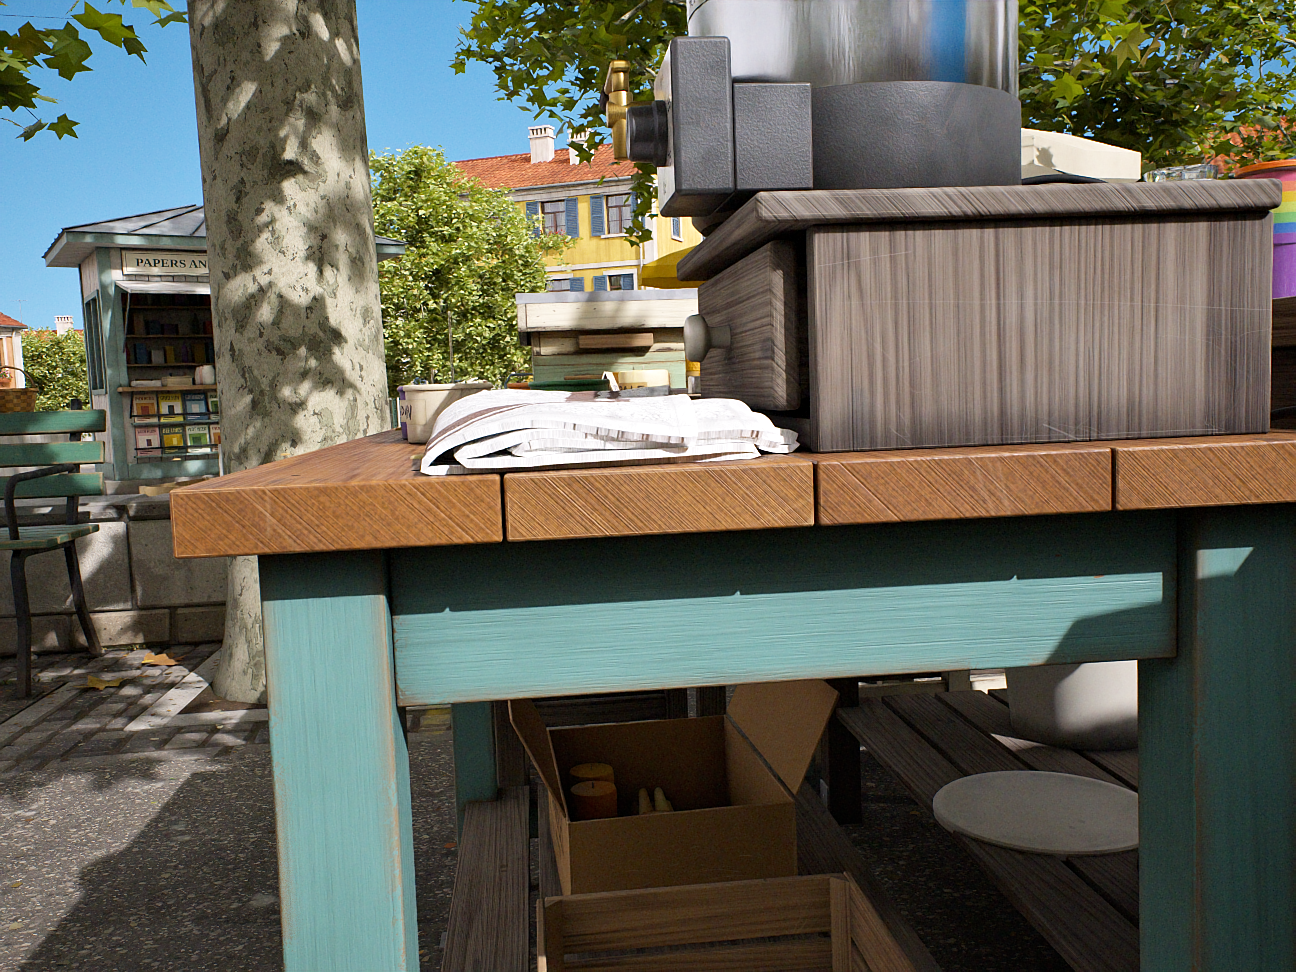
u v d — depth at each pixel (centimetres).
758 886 107.7
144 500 388.5
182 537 51.9
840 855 144.1
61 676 351.4
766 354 62.4
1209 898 62.1
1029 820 152.5
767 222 58.0
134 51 532.8
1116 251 60.6
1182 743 62.5
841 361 59.5
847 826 209.6
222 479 57.4
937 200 58.5
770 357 61.4
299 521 52.4
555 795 121.3
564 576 58.4
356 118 330.5
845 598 60.1
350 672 56.2
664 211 70.6
